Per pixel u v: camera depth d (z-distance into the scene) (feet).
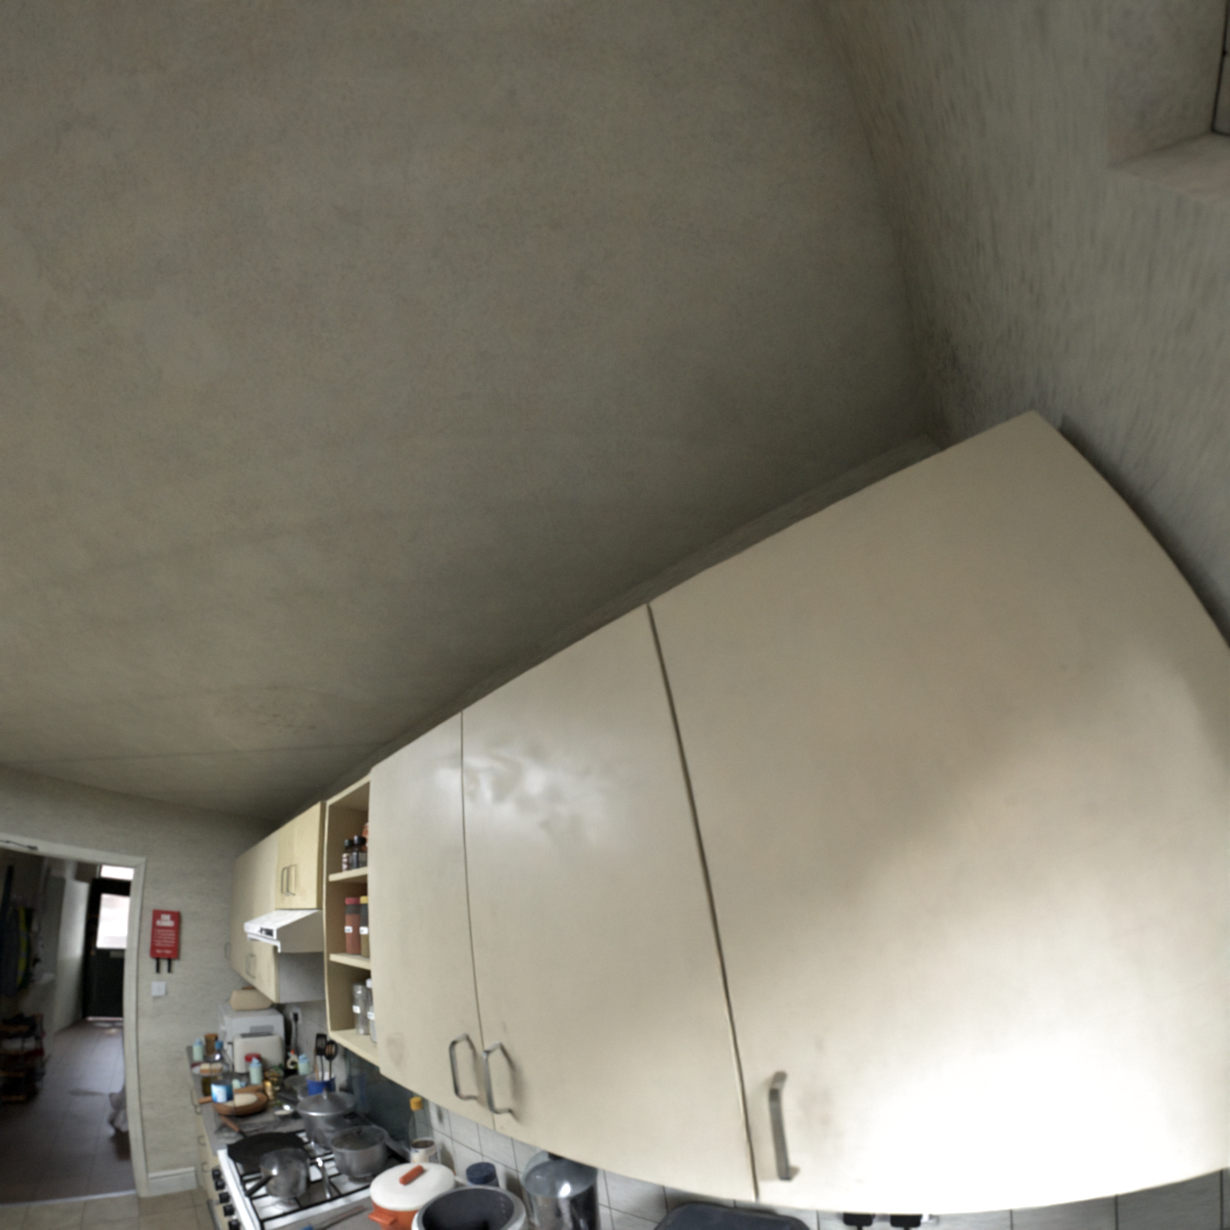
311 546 2.397
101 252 0.630
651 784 1.564
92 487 1.451
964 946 0.817
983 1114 0.623
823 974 1.021
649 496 2.552
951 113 0.442
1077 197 0.359
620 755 1.686
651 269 1.339
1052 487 0.882
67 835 4.706
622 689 1.768
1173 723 0.592
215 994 5.918
